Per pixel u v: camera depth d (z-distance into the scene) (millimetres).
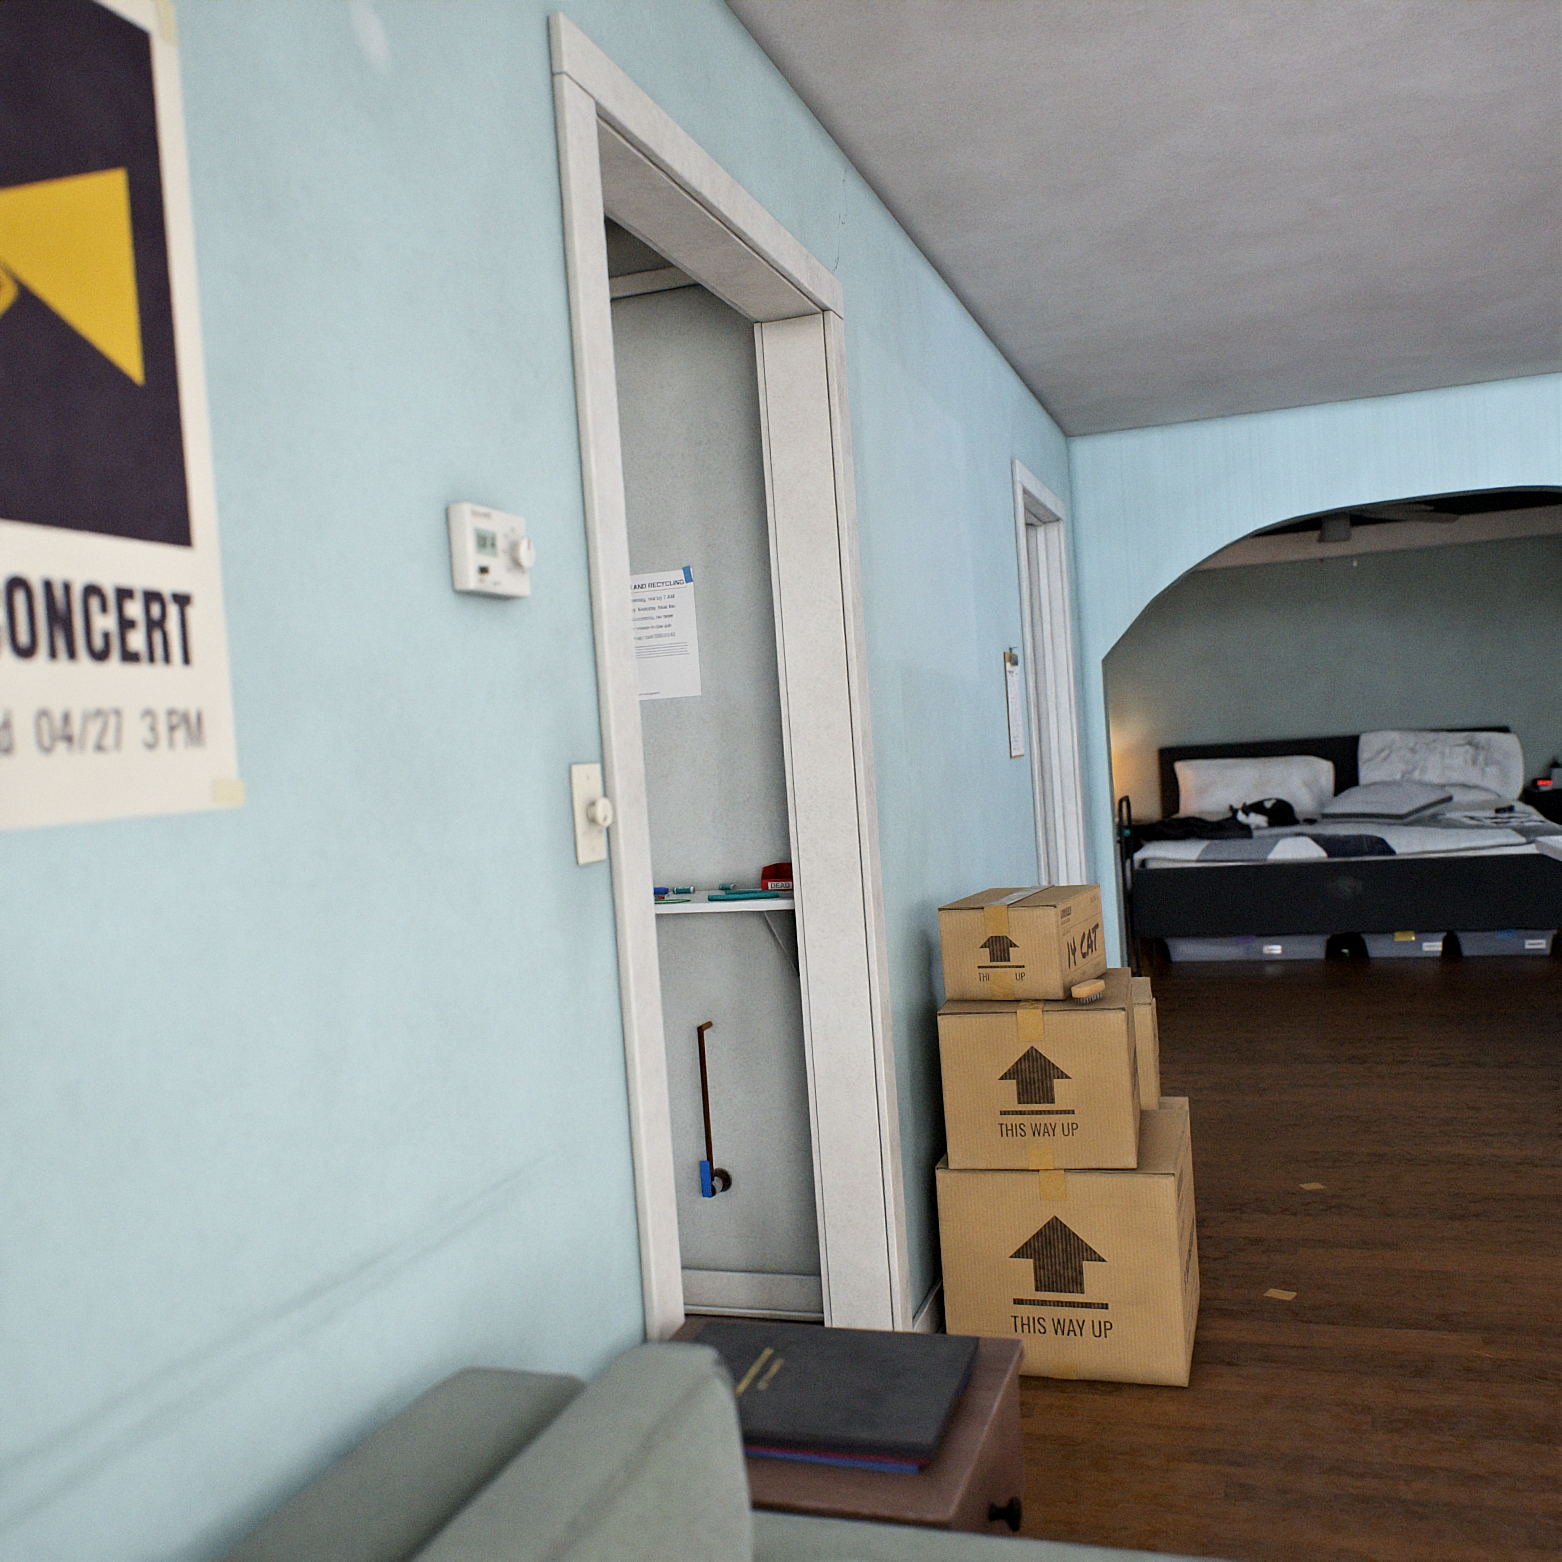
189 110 1137
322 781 1247
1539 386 5575
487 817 1501
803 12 2396
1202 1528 2306
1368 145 3144
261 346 1203
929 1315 3040
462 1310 1405
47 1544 934
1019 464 4777
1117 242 3667
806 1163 3247
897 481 3261
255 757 1167
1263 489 5907
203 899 1102
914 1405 1460
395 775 1350
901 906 3079
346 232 1326
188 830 1091
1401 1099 4689
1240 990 6699
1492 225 3742
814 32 2467
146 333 1078
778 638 2832
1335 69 2755
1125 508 6082
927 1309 3027
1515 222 3731
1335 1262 3363
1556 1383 2703
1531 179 3425
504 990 1514
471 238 1538
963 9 2424
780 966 3243
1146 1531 2309
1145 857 7484
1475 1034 5509
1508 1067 4993
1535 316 4688
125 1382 1003
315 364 1271
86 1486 966
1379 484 5770
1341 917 7176
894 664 3141
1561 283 4326
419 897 1376
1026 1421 2701
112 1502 986
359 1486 1053
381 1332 1281
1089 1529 2326
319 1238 1208
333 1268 1223
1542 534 8781
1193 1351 2947
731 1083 3294
